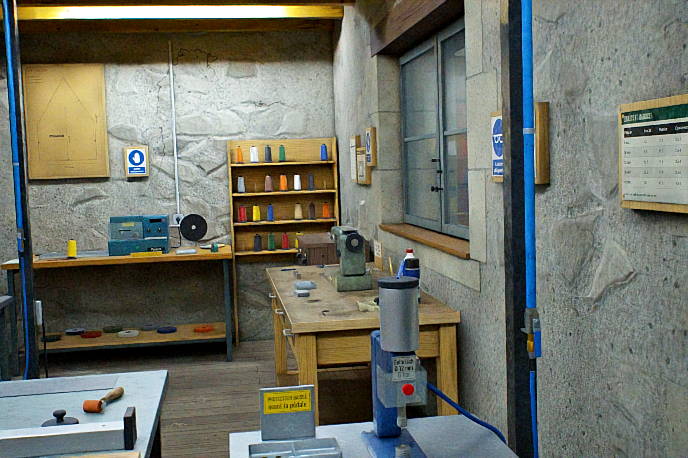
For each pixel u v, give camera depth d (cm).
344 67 616.1
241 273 677.3
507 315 202.8
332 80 677.3
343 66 620.8
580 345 224.3
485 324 306.3
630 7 189.1
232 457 173.8
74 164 646.9
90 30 631.1
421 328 325.6
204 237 670.5
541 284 250.0
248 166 669.8
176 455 413.1
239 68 664.9
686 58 167.5
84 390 231.2
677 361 176.0
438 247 361.3
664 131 170.5
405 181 489.9
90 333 631.7
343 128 634.9
